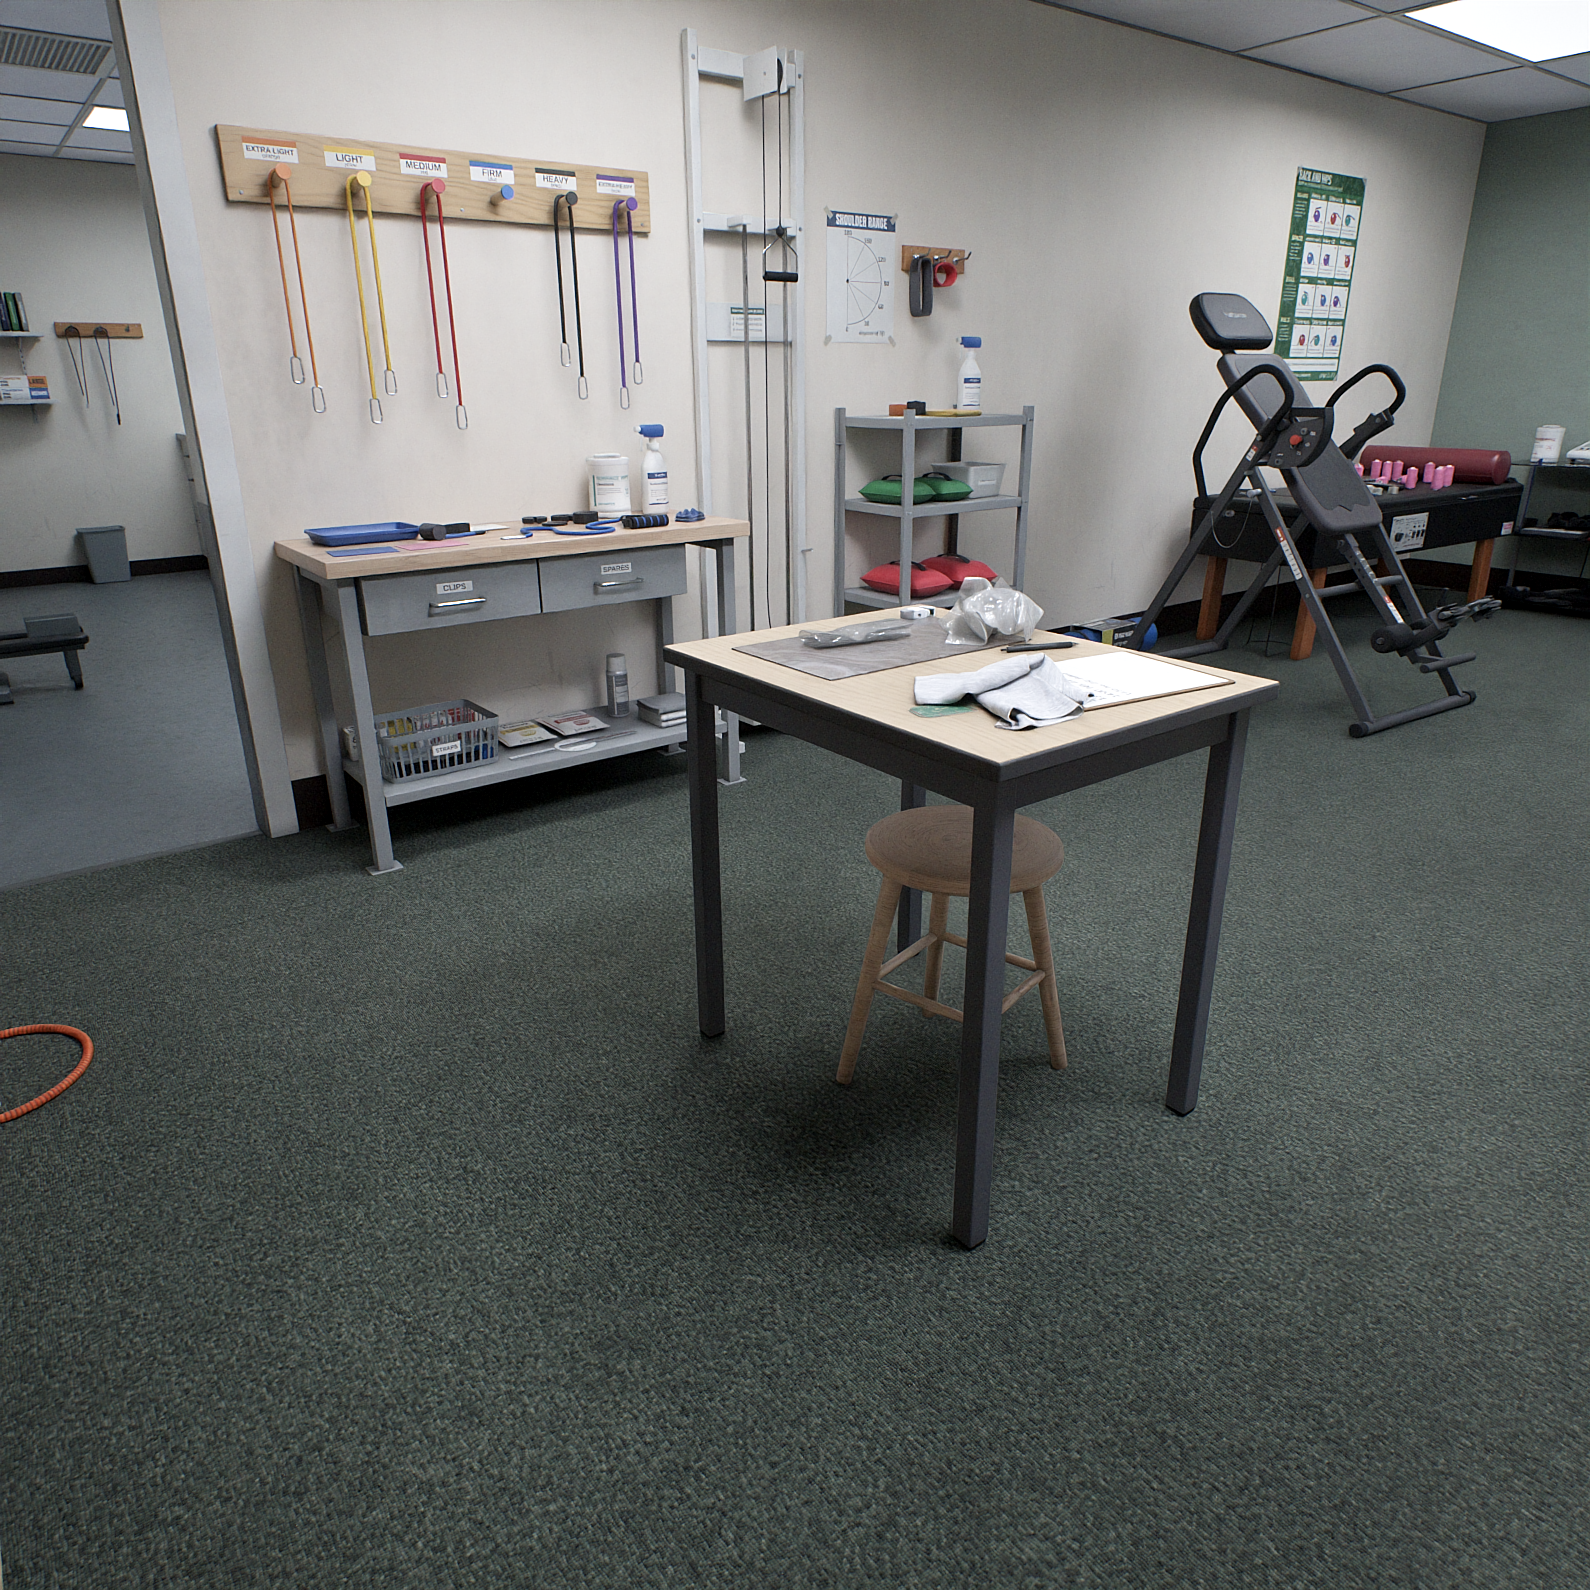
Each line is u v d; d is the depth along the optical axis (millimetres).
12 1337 1473
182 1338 1469
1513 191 5839
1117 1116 1895
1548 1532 1210
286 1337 1470
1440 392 6319
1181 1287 1539
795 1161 1792
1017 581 4076
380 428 2971
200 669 4891
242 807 3301
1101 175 4302
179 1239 1639
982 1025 1473
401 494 3049
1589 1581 1161
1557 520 5774
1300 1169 1765
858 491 3866
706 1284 1550
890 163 3710
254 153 2619
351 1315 1504
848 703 1553
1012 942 2480
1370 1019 2174
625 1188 1735
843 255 3695
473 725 2971
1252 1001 2239
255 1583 1169
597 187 3125
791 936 2514
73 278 6664
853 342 3813
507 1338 1466
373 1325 1487
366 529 2950
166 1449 1317
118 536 6971
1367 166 5331
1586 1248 1602
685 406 3496
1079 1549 1197
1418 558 6602
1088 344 4510
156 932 2555
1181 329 4832
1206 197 4700
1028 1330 1472
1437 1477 1272
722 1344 1454
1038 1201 1701
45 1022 2198
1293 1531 1214
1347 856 2908
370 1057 2076
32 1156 1818
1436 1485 1262
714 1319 1493
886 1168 1775
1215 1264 1578
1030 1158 1795
